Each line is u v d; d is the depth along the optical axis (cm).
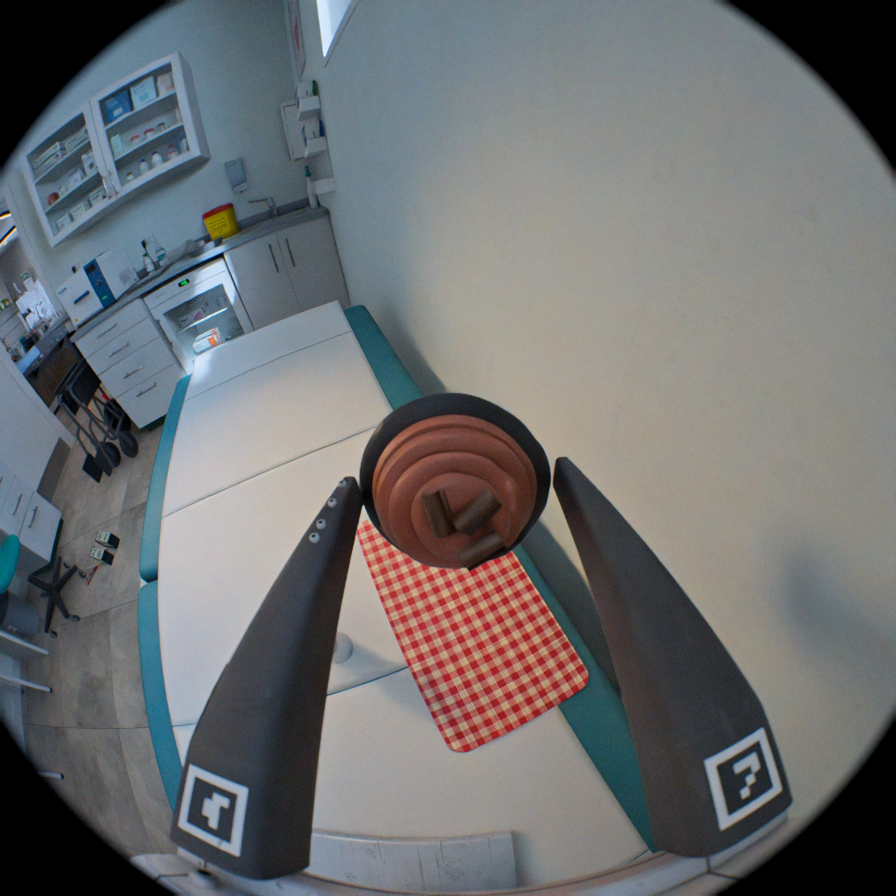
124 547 110.4
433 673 29.9
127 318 111.3
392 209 53.1
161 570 37.4
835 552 8.7
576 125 14.1
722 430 15.6
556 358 29.8
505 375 41.1
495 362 42.2
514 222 25.8
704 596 19.9
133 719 58.0
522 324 32.7
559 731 24.4
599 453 29.0
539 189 20.8
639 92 8.9
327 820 17.7
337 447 52.0
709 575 19.1
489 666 30.0
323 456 50.9
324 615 6.5
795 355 9.5
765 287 9.8
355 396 60.0
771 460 12.6
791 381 10.2
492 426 9.5
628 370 21.8
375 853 14.6
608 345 22.7
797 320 8.8
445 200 34.7
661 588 5.3
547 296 26.9
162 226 122.6
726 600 17.6
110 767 37.9
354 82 38.7
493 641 31.8
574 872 11.8
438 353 63.2
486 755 23.5
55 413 216.6
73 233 75.4
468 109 21.4
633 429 23.6
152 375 140.4
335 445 52.3
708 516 18.4
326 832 16.3
